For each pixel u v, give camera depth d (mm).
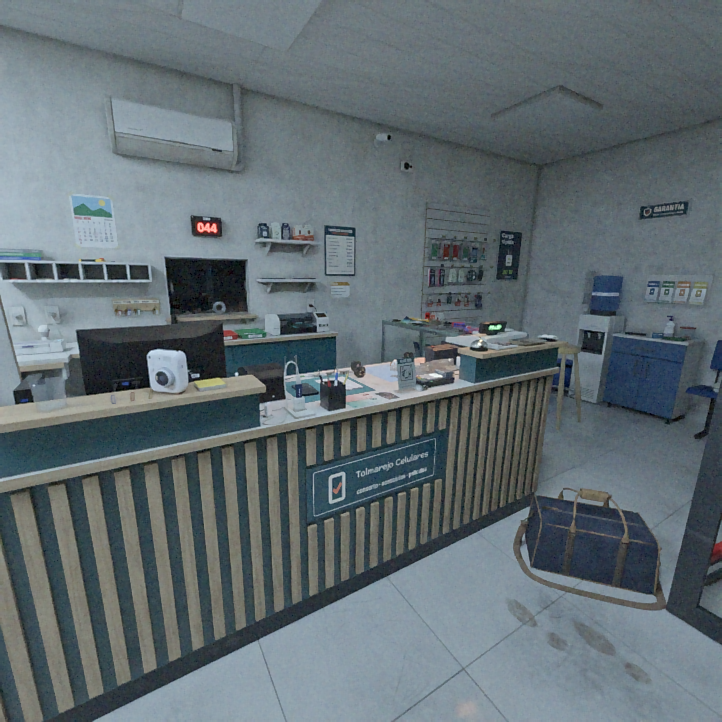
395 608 1549
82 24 2110
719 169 3291
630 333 3744
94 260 2455
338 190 3373
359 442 1434
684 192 3512
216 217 2860
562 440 3151
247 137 2899
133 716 1163
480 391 1770
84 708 1127
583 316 4041
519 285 4953
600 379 3975
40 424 871
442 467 1738
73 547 999
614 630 1463
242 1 1855
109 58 2392
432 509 1762
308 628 1458
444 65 2481
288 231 3168
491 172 4291
